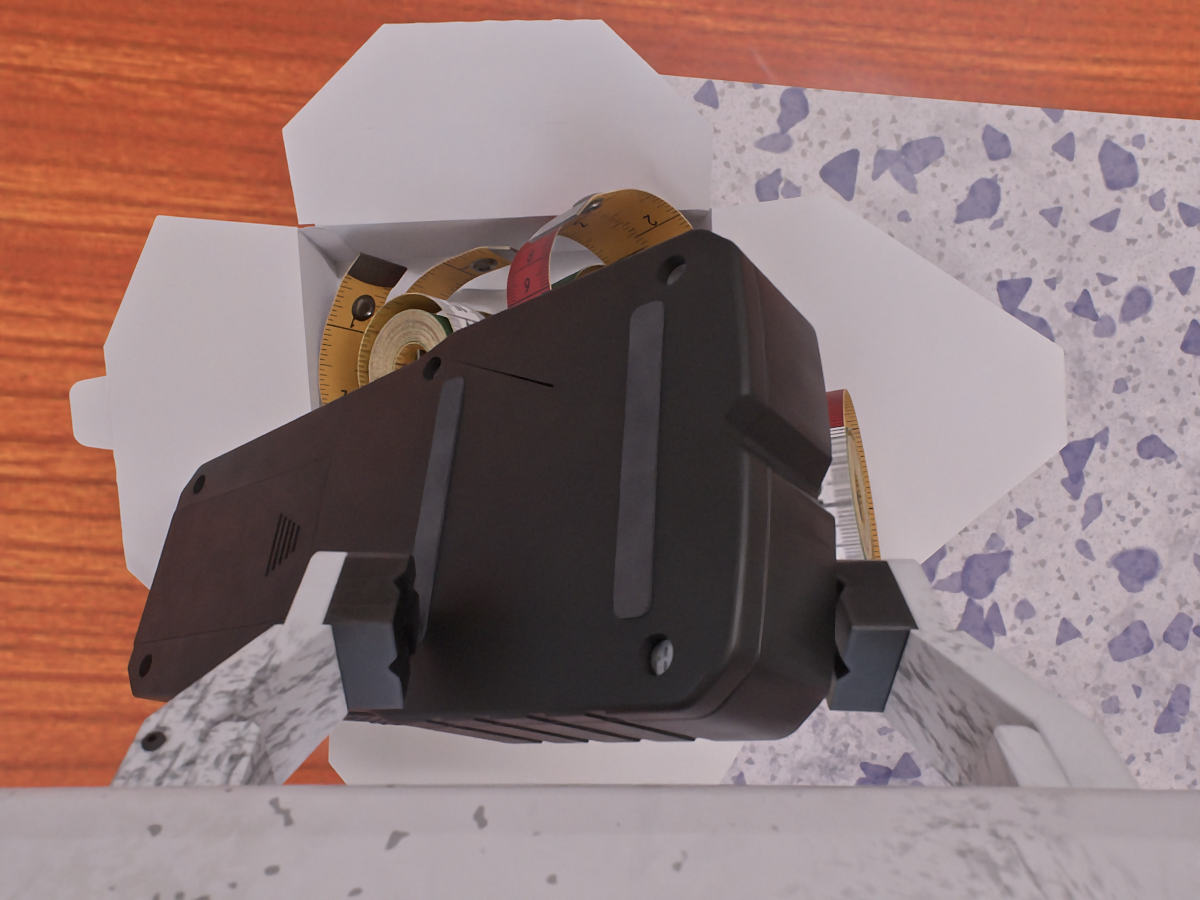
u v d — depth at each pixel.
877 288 0.270
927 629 0.118
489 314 0.282
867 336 0.272
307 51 0.314
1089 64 0.337
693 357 0.122
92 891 0.075
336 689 0.120
